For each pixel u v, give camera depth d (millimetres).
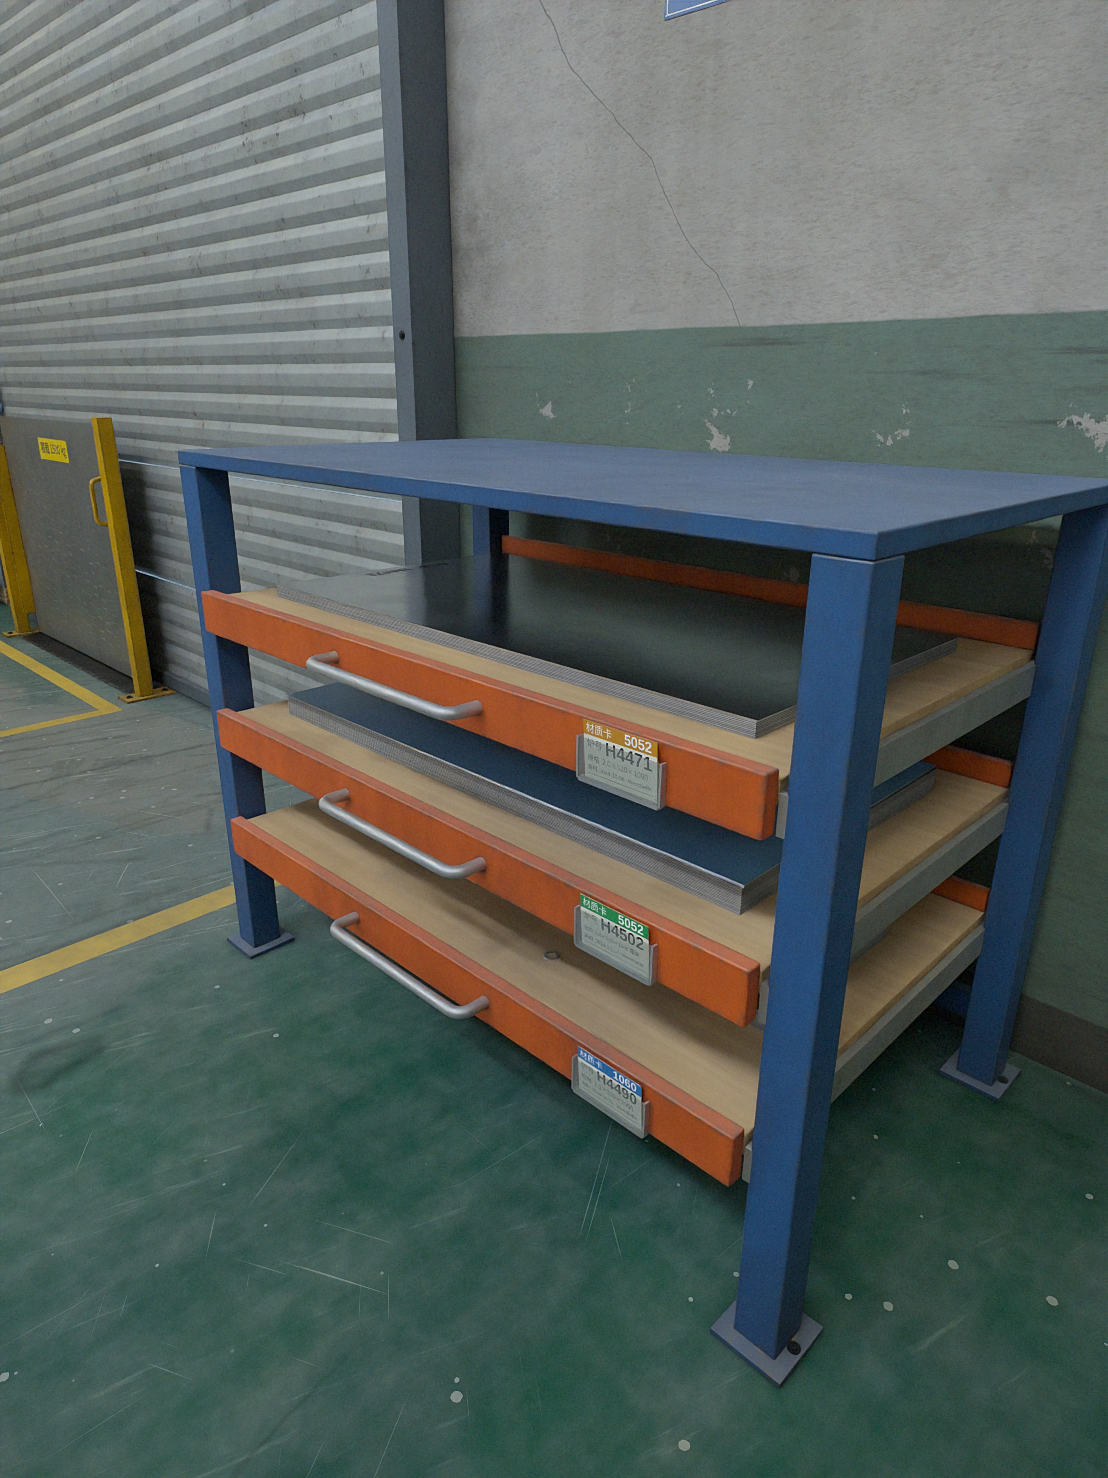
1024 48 1289
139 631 3383
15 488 4067
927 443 1509
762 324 1657
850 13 1432
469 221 2085
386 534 2434
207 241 2727
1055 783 1378
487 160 2005
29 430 3780
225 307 2750
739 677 1155
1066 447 1372
